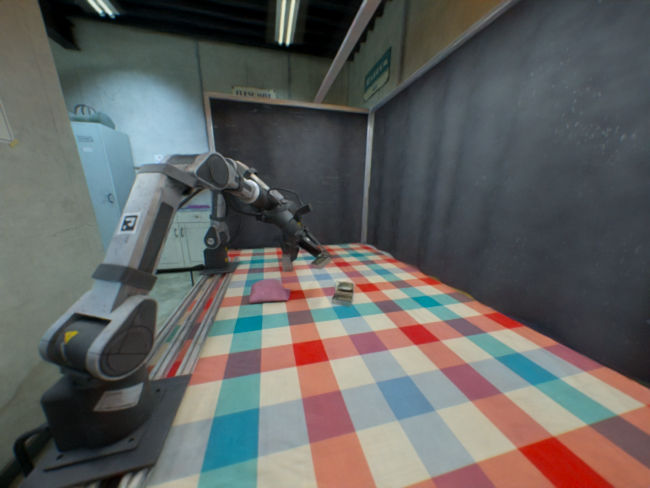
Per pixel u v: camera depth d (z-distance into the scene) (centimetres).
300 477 25.2
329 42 269.6
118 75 260.2
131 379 26.4
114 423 25.5
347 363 42.1
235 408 33.2
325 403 34.1
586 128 44.4
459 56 70.1
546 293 52.7
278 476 25.3
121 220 28.6
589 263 44.8
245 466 26.2
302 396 35.2
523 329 53.2
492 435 29.7
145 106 273.1
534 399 35.0
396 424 31.0
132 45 256.5
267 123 114.8
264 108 112.9
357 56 287.0
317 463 26.5
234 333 51.0
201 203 315.1
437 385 37.4
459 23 139.7
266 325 54.1
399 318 57.5
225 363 42.0
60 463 24.1
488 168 63.6
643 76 37.7
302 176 127.0
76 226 113.0
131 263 26.4
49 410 23.7
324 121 121.4
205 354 44.3
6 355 81.1
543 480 25.2
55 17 226.9
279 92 302.9
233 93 290.4
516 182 55.3
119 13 234.4
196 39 266.8
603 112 42.3
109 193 246.4
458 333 51.4
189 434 29.6
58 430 24.4
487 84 61.8
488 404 34.1
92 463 24.4
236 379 38.4
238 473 25.6
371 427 30.6
